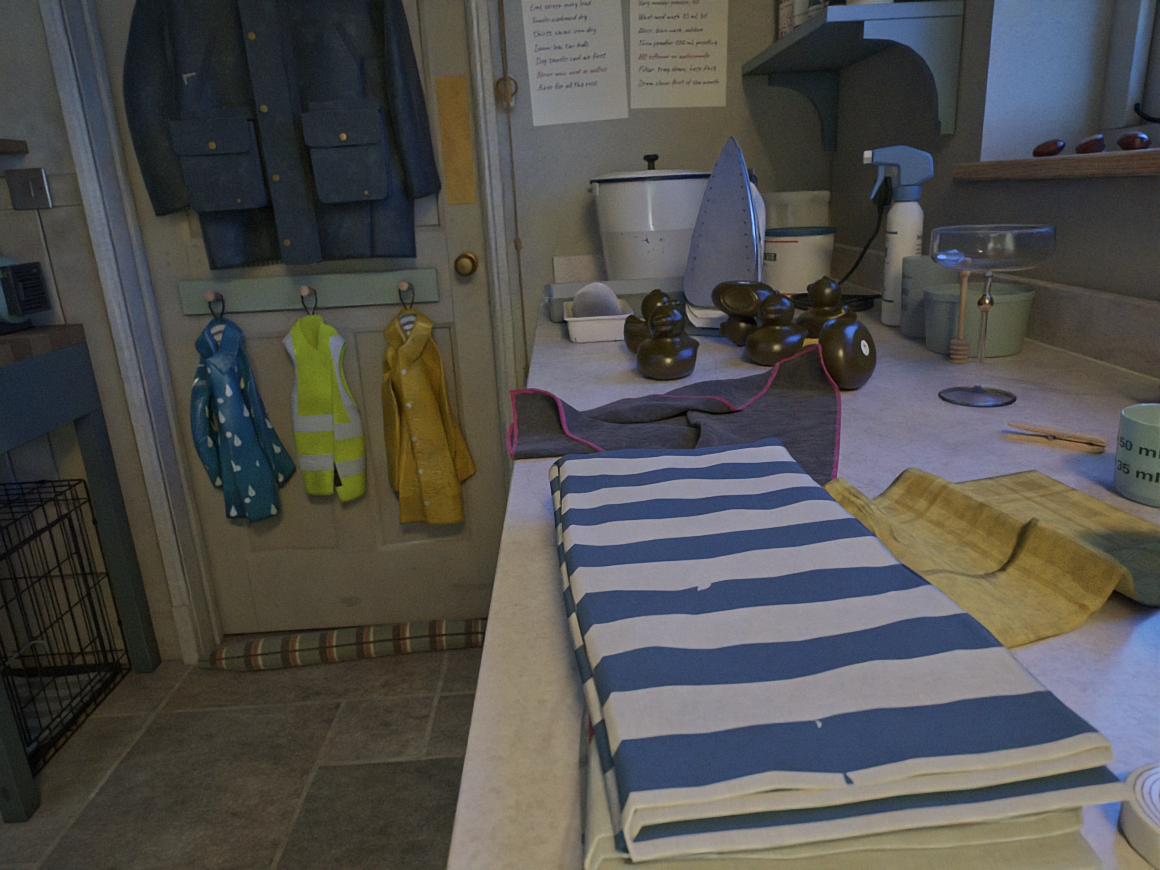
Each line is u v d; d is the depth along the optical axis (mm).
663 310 909
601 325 1157
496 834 278
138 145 1767
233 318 1946
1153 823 252
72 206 1767
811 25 1250
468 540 2143
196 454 2041
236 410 1901
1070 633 380
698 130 1765
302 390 1915
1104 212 909
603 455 526
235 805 1577
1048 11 1114
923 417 729
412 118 1727
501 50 1652
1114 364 872
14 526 1974
